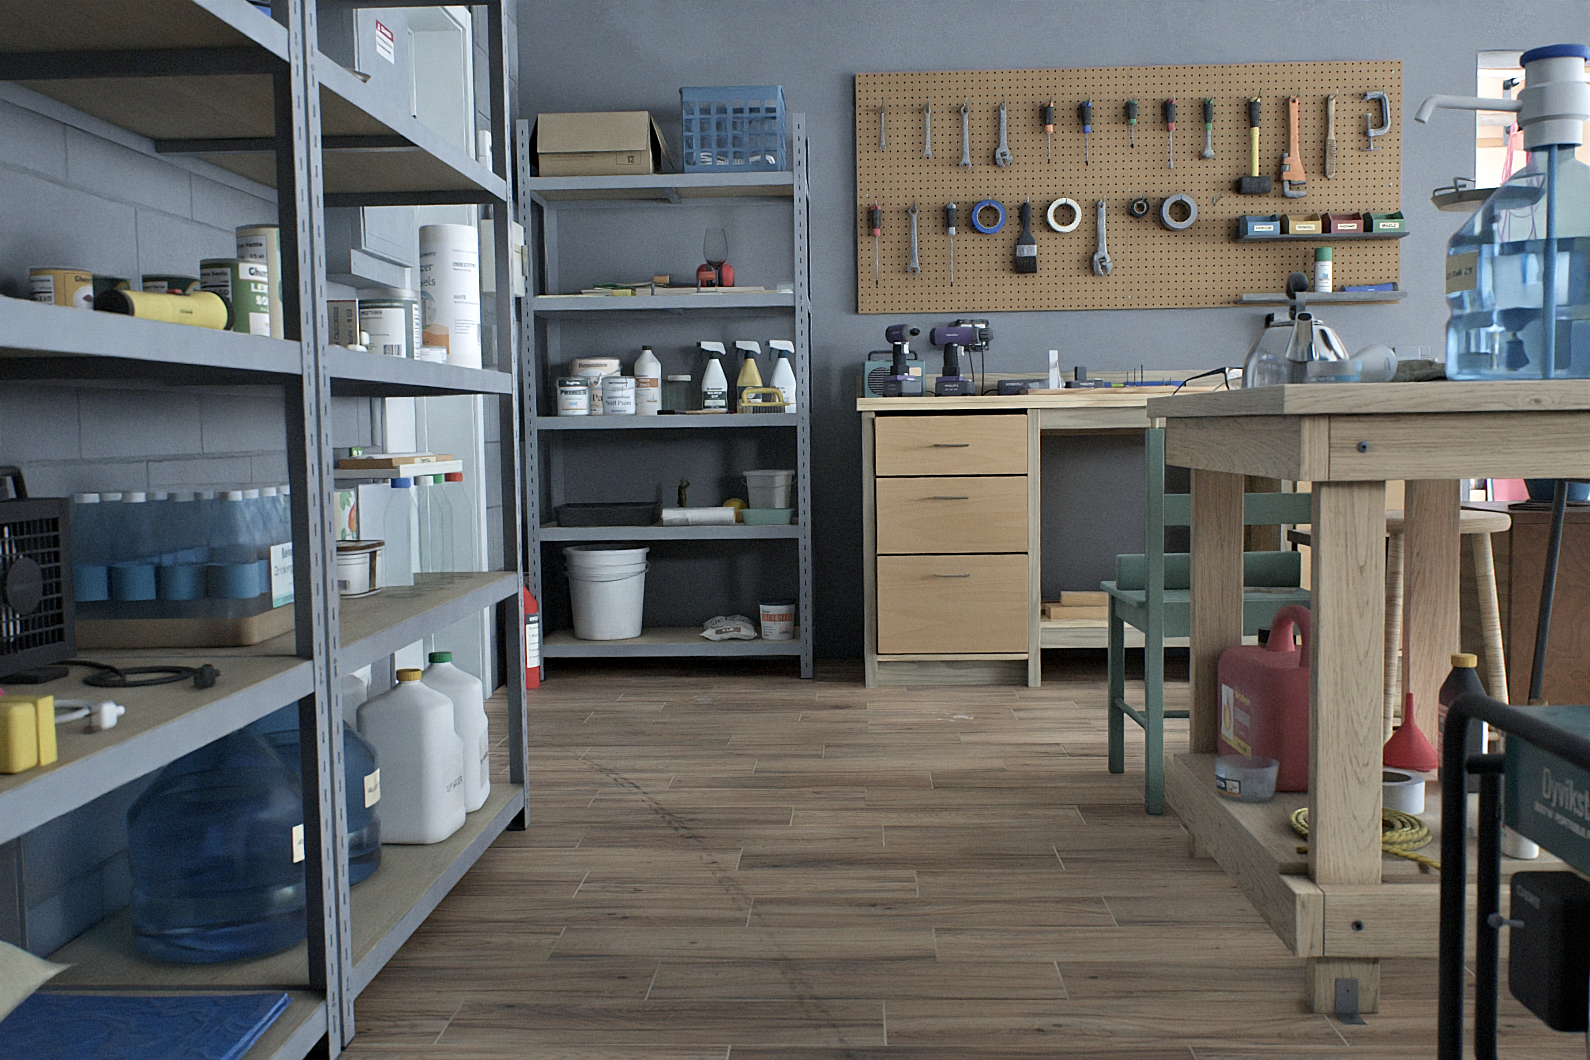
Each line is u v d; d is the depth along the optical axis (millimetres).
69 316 1289
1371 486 1962
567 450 5140
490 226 4470
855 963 2231
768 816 3083
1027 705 4254
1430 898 1960
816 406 5095
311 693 1891
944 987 2131
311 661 1851
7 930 1930
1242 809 2324
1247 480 4959
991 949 2282
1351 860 1999
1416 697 2702
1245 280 4981
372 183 2845
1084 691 4462
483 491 4459
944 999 2088
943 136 4986
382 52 3202
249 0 1945
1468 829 2147
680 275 5081
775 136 5034
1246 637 4519
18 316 1210
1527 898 1356
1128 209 4979
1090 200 4982
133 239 2343
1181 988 2114
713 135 4685
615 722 4097
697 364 5101
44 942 2064
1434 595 2687
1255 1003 2055
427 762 2570
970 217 5002
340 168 2679
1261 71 4929
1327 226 4875
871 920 2424
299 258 1816
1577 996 1310
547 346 5077
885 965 2221
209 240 2619
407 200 2950
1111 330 5036
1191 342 5029
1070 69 4953
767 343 4986
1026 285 5011
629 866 2744
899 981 2156
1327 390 1888
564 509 4798
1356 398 1887
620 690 4599
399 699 2591
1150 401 2747
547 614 5185
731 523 4770
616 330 5103
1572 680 3001
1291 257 4969
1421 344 4999
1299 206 4956
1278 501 3009
